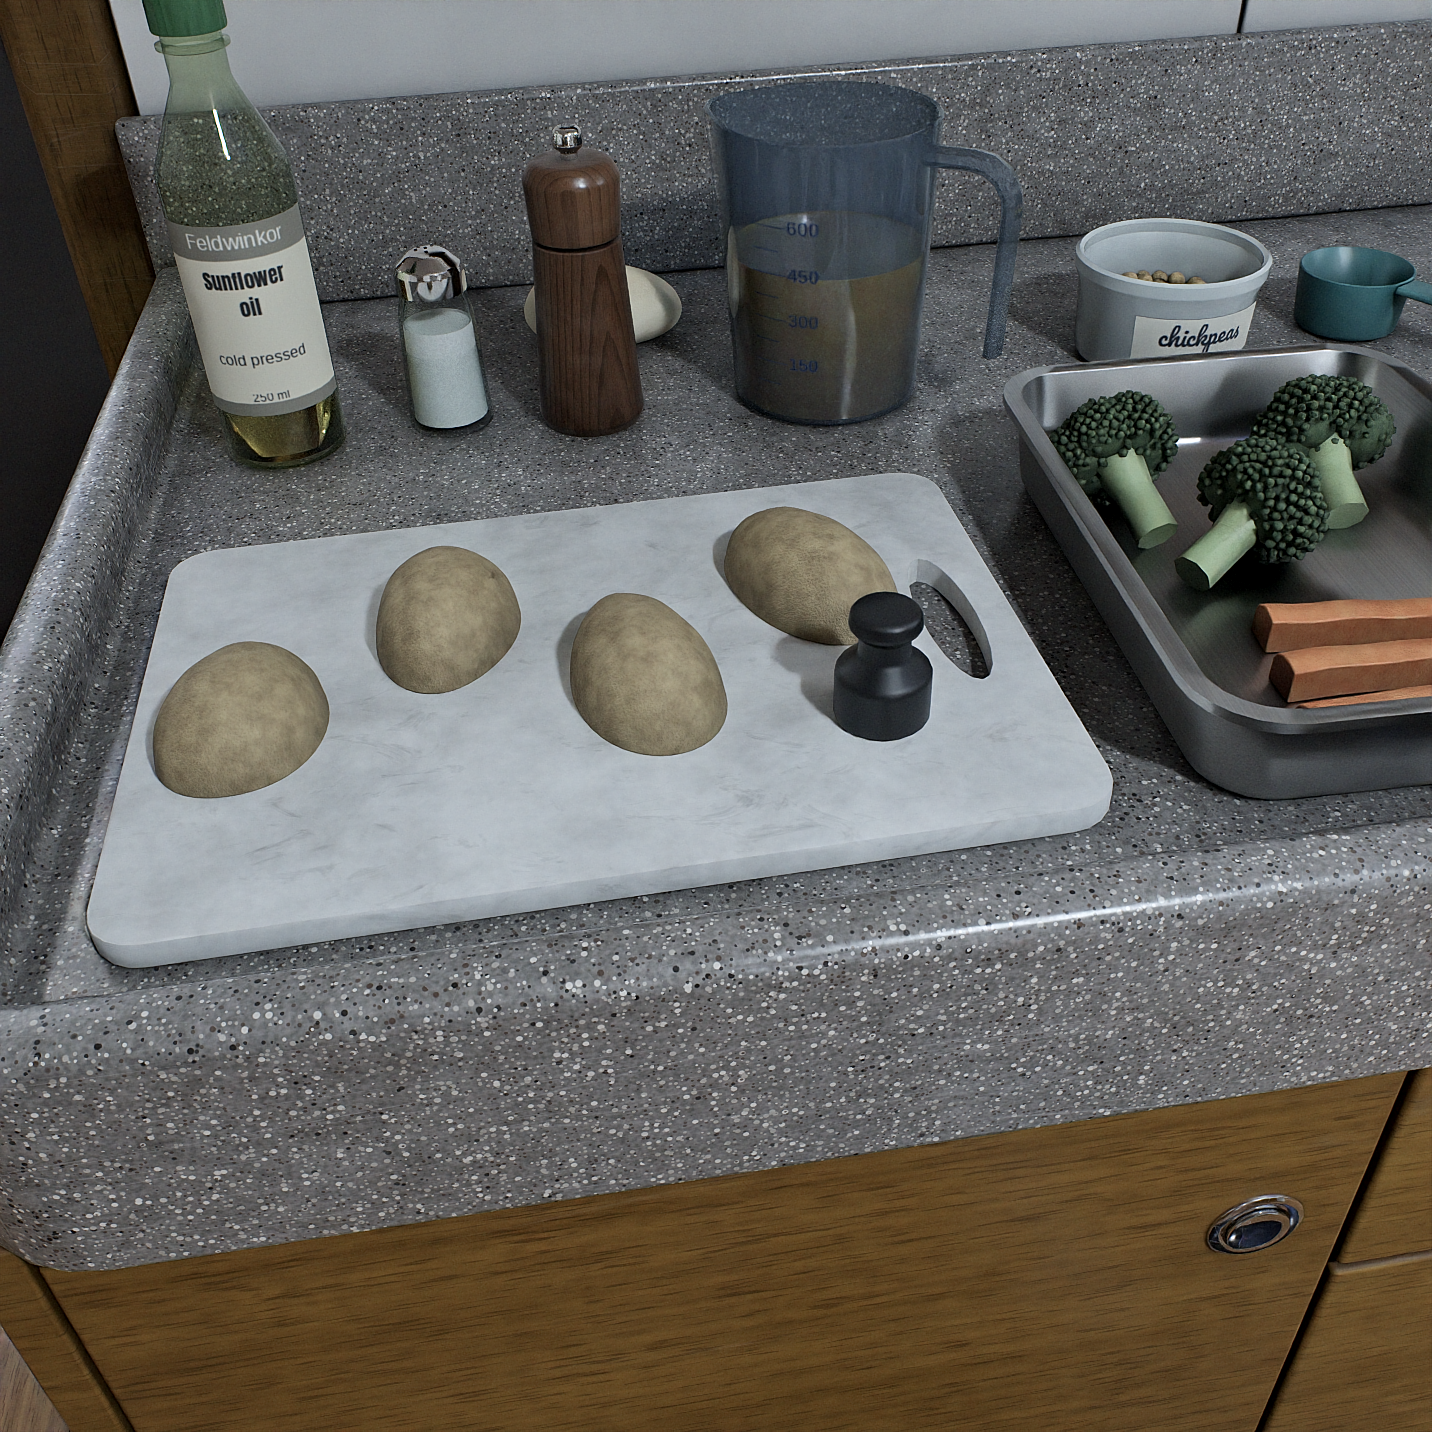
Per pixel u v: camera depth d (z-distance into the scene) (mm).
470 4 770
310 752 491
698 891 450
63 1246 417
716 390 733
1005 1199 504
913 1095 433
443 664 514
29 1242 418
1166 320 697
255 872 448
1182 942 408
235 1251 454
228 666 483
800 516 550
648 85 795
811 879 453
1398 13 849
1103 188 870
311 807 471
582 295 655
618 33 790
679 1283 505
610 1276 496
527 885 439
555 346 672
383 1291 480
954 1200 500
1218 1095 458
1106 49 821
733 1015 398
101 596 570
